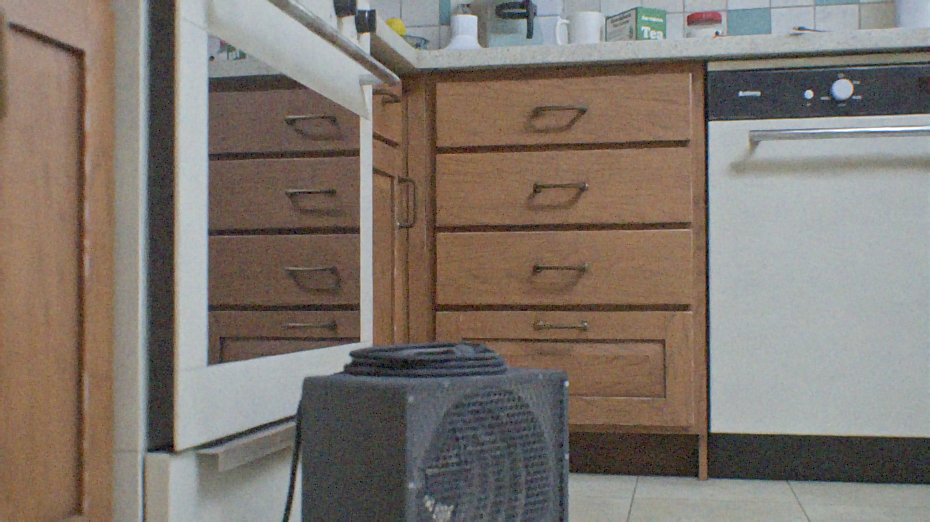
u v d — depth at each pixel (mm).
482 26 2985
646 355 2293
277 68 1471
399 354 1282
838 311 2218
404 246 2424
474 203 2370
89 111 1110
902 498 2103
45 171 1036
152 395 1196
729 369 2258
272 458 1470
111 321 1150
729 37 2242
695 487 2228
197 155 1225
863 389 2206
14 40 998
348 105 1784
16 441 988
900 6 2617
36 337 1020
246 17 1367
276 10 1468
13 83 987
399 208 2330
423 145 2416
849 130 2164
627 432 2316
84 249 1104
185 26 1198
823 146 2231
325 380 1225
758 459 2324
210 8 1262
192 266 1211
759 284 2250
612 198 2311
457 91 2382
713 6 2865
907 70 2198
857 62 2223
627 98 2309
